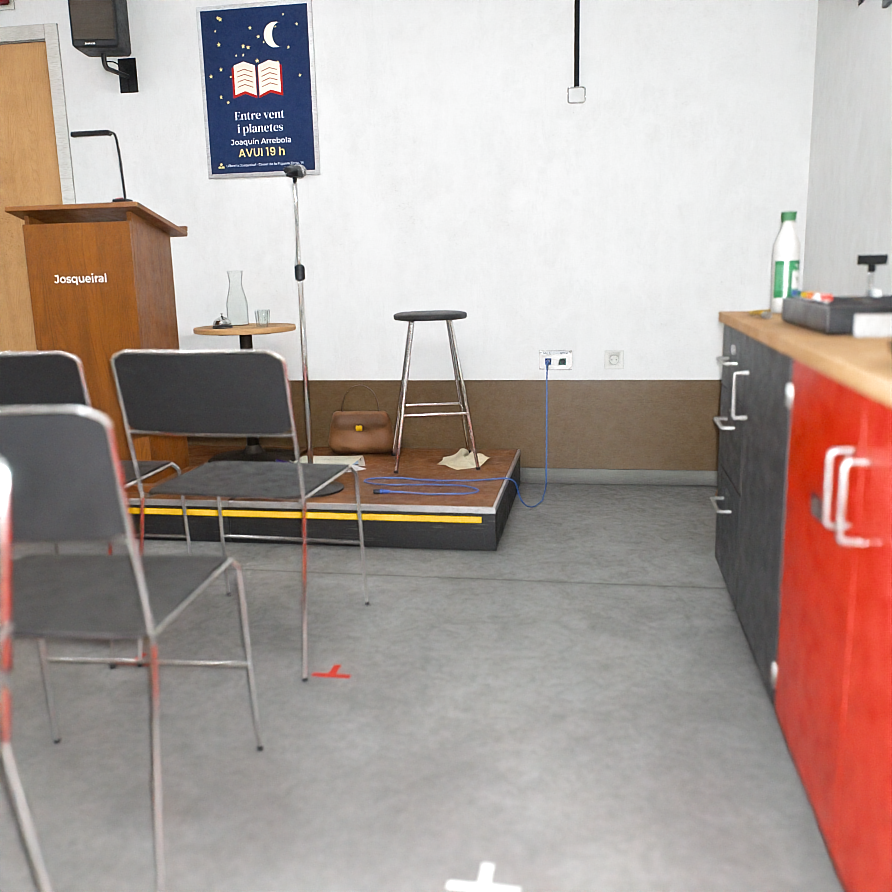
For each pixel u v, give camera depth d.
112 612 1.440
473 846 1.525
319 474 2.371
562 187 3.784
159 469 2.522
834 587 1.318
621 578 2.798
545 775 1.732
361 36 3.804
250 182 4.018
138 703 2.062
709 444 3.881
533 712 1.976
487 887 1.423
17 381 2.125
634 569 2.877
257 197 4.026
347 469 2.472
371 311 4.039
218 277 4.135
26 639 2.441
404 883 1.438
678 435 3.897
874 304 1.642
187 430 2.114
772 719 1.921
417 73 3.794
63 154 4.130
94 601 1.490
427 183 3.880
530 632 2.405
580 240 3.815
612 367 3.891
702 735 1.863
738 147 3.631
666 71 3.621
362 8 3.780
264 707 2.028
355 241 3.987
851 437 1.238
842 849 1.260
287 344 4.142
